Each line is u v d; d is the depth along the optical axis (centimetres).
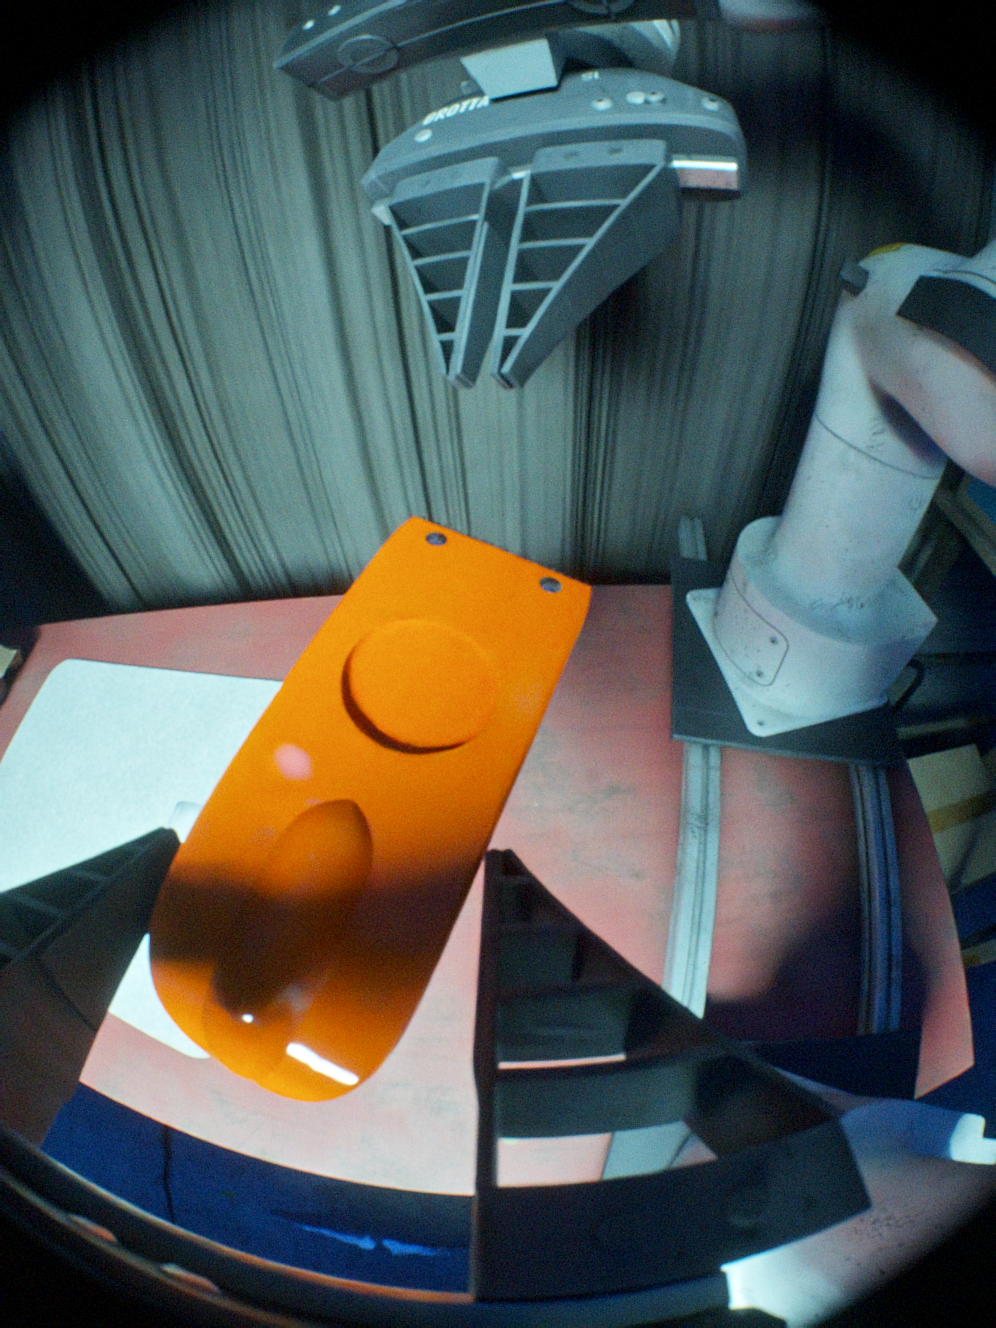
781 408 41.6
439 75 21.1
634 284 38.5
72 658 40.6
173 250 32.2
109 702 36.1
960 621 105.4
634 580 69.9
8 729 35.0
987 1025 52.5
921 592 55.0
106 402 37.6
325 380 39.9
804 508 22.6
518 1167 16.0
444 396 48.2
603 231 8.3
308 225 28.3
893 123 14.9
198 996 7.0
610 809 28.9
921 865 23.2
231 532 59.7
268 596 70.1
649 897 25.3
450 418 50.4
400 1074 19.7
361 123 23.1
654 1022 5.1
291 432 50.6
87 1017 5.1
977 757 72.1
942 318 7.4
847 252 30.4
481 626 12.0
